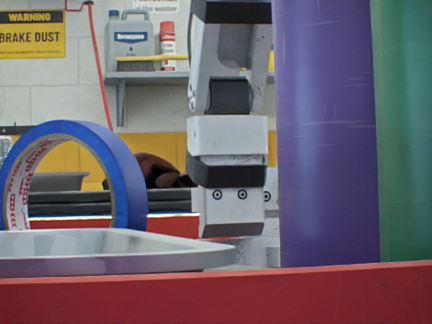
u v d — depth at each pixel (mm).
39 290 182
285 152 353
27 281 182
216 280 189
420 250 242
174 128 4139
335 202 335
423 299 197
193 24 4173
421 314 197
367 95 332
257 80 719
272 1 363
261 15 695
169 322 187
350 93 334
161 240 302
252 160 720
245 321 190
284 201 354
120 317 185
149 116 4121
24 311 182
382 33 256
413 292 197
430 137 240
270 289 191
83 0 4086
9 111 4007
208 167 703
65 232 456
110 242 419
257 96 726
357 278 195
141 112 4115
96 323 184
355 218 332
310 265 340
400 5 247
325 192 337
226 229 717
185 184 1257
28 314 182
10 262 215
